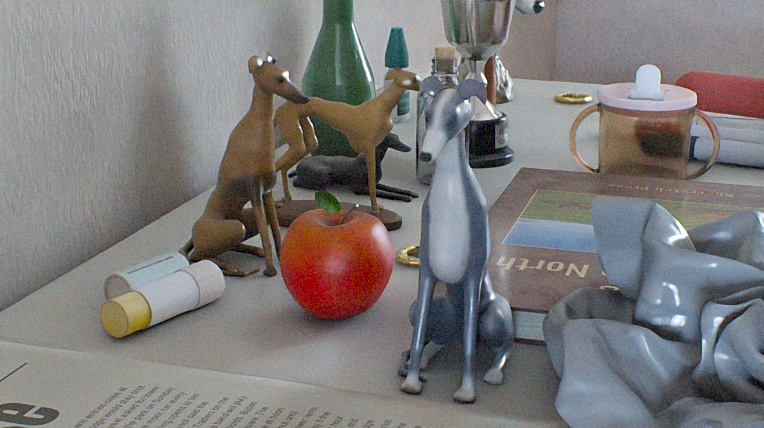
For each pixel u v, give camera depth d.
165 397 0.597
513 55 2.059
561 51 2.388
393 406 0.590
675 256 0.603
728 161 1.030
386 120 0.845
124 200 0.911
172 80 0.962
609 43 2.357
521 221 0.818
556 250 0.764
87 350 0.649
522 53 2.122
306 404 0.591
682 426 0.514
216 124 1.042
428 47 1.597
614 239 0.658
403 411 0.585
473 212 0.598
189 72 0.988
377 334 0.691
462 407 0.589
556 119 1.185
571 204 0.855
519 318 0.680
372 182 0.856
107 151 0.882
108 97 0.877
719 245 0.666
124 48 0.891
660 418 0.566
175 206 0.987
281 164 0.867
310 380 0.634
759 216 0.660
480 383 0.633
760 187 0.899
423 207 0.606
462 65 1.256
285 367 0.649
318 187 0.951
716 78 1.153
